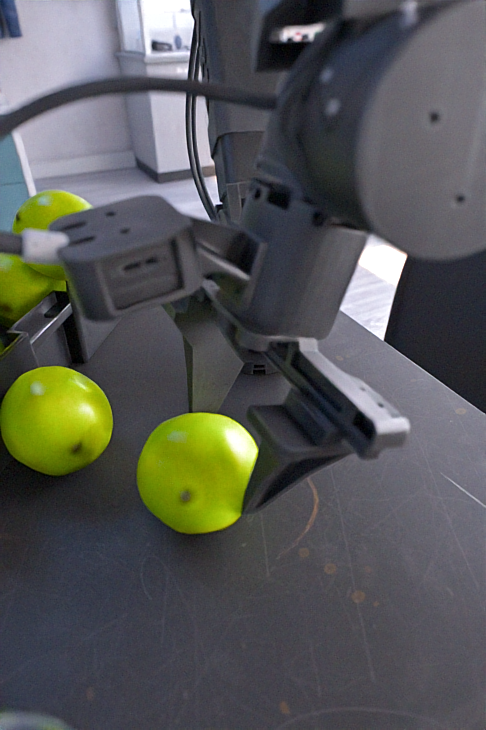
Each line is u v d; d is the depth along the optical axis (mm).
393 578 254
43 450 279
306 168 161
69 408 283
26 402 279
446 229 136
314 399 202
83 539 277
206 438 248
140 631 235
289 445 182
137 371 409
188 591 251
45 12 3314
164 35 3574
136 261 168
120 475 315
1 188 1846
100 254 159
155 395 382
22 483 312
